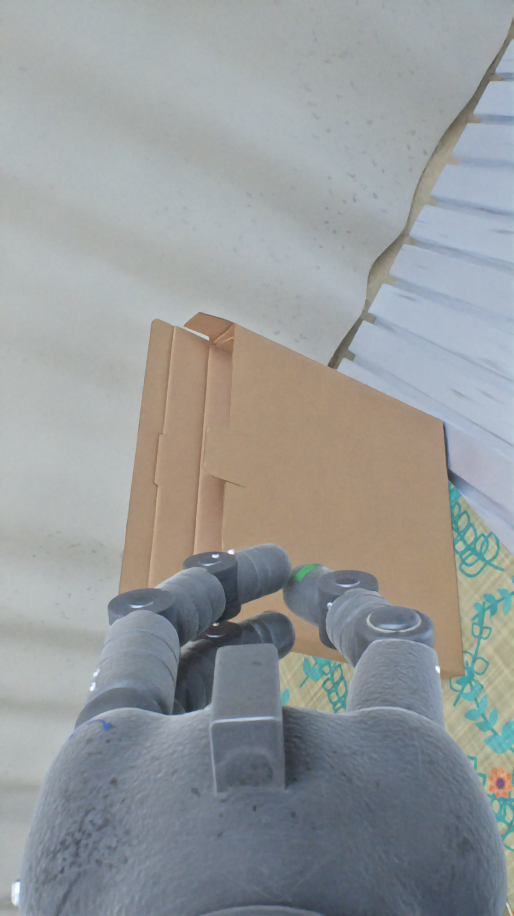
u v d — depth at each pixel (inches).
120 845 6.05
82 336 25.73
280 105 25.51
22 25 21.36
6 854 34.45
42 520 27.53
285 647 12.18
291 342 29.01
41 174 22.98
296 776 6.11
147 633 9.30
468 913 5.83
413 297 26.75
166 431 18.50
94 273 25.19
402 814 6.16
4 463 26.31
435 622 20.05
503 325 23.40
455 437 23.03
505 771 18.18
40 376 26.00
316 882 5.39
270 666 6.56
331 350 29.77
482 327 23.46
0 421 26.00
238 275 26.72
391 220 28.16
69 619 29.69
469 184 26.03
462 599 20.88
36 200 23.31
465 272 24.87
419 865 5.88
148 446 18.02
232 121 24.61
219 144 24.86
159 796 6.18
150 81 23.20
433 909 5.73
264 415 19.05
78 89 22.82
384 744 6.81
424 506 21.52
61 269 24.65
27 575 28.83
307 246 27.99
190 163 25.18
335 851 5.62
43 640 30.36
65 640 30.63
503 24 26.59
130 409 27.82
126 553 16.64
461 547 21.47
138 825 6.08
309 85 25.59
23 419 26.34
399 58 25.86
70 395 26.67
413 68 26.20
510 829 17.60
